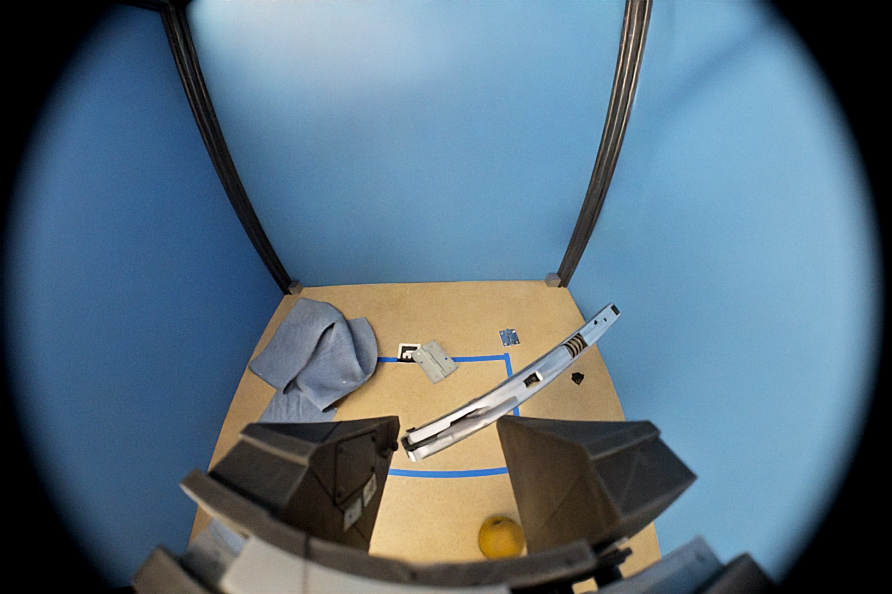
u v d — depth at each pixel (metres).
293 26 0.148
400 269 0.636
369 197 0.463
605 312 0.166
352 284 0.680
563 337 0.506
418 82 0.276
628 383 0.338
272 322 0.566
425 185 0.447
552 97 0.278
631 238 0.337
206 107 0.196
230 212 0.381
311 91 0.259
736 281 0.120
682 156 0.168
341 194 0.450
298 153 0.356
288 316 0.562
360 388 0.430
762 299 0.083
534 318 0.558
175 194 0.209
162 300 0.207
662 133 0.188
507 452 0.085
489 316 0.571
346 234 0.537
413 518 0.241
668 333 0.247
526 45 0.206
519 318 0.561
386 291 0.653
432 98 0.302
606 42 0.161
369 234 0.541
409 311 0.592
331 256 0.590
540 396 0.401
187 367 0.252
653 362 0.276
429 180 0.439
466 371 0.459
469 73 0.261
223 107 0.220
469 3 0.154
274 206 0.446
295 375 0.421
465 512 0.248
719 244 0.142
